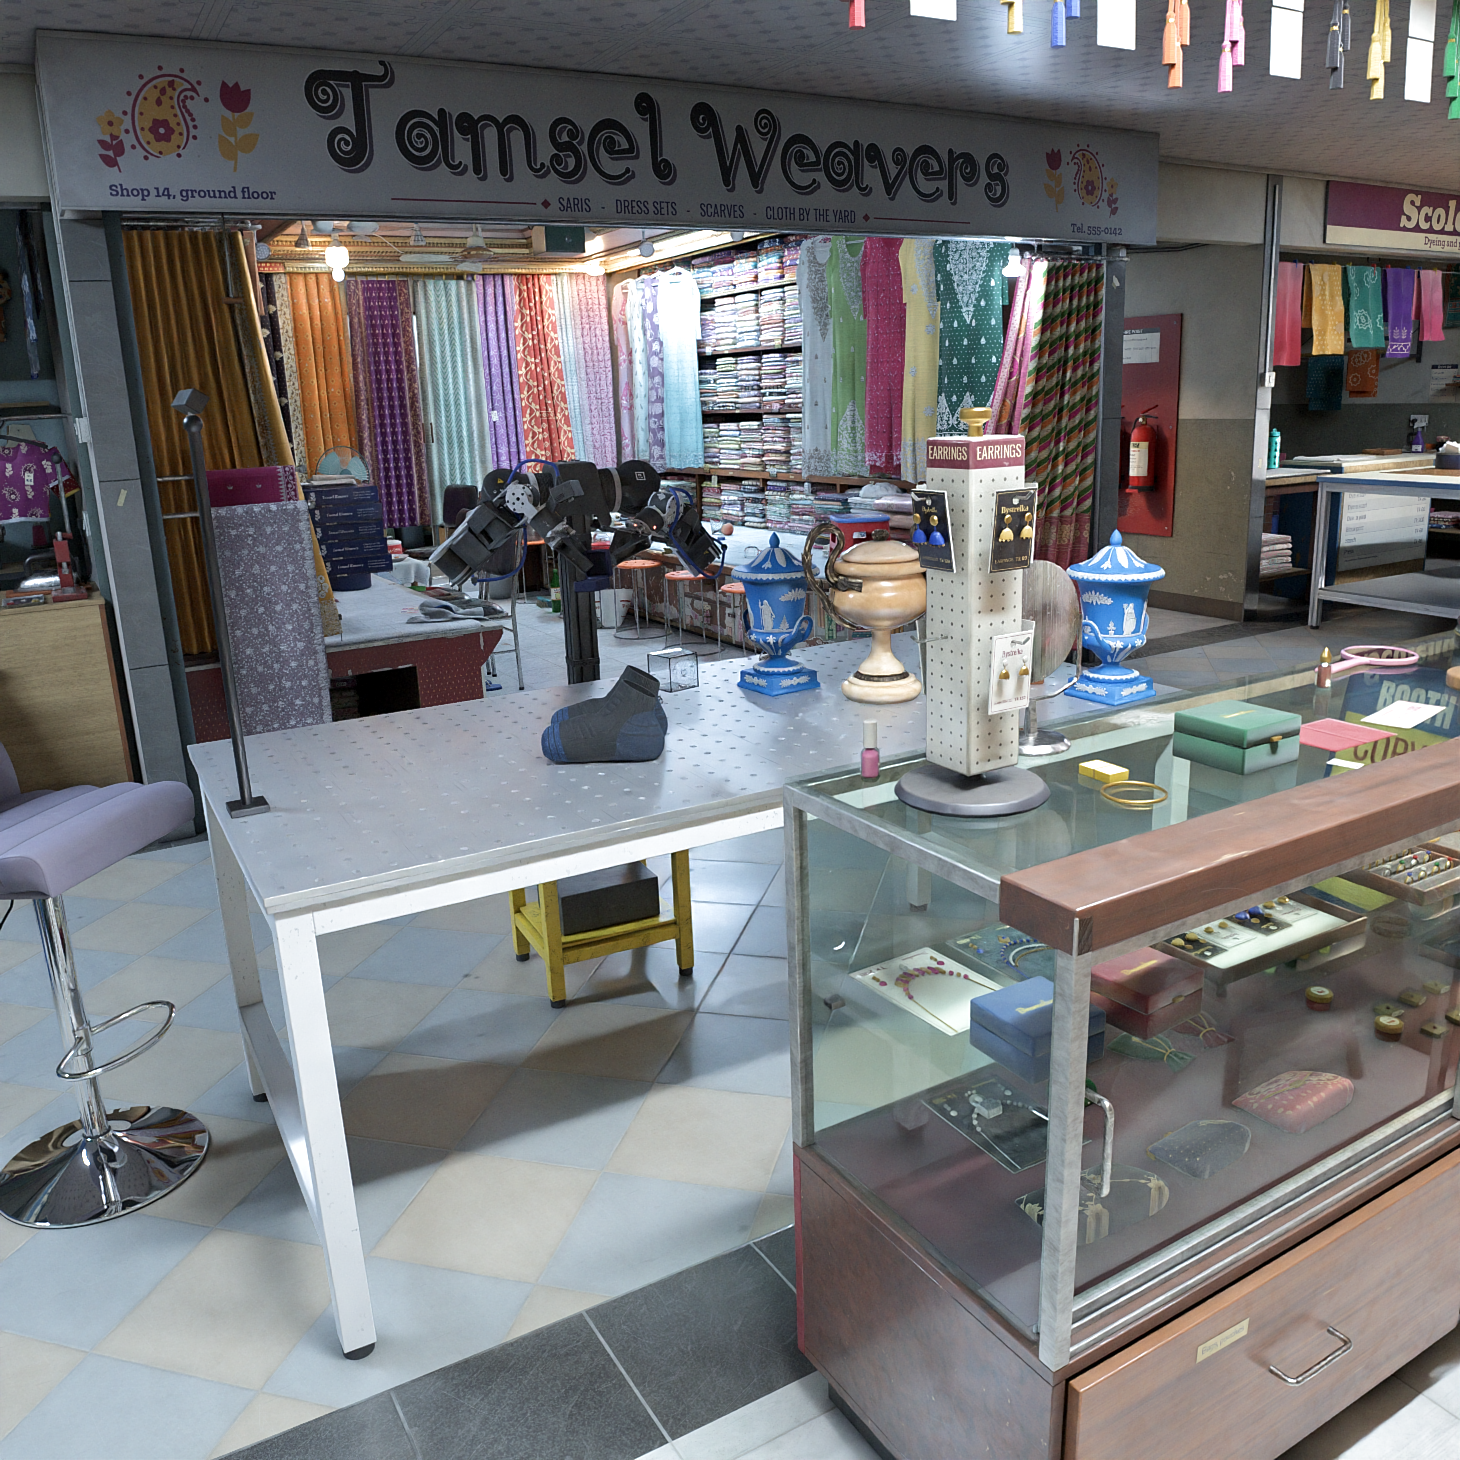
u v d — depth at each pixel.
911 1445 1.454
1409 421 9.403
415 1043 2.703
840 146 4.588
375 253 7.702
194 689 4.518
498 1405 1.698
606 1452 1.613
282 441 4.469
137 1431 1.663
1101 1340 1.228
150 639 3.901
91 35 3.320
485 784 2.011
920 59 4.053
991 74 4.278
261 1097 2.485
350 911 1.641
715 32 3.666
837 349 6.687
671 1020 2.763
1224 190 6.222
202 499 1.790
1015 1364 1.243
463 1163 2.263
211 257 4.238
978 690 1.301
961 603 1.282
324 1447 1.633
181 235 4.182
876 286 6.311
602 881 2.925
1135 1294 1.280
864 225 4.713
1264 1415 1.394
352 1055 2.660
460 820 1.841
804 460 7.138
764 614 2.505
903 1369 1.441
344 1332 1.768
